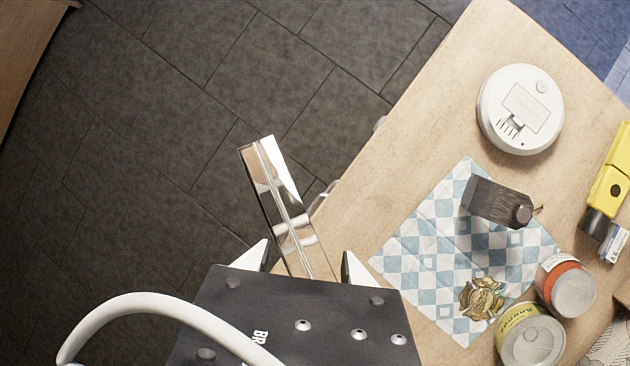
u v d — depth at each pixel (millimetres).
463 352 550
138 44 1417
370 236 550
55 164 1504
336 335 162
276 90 1375
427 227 535
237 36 1373
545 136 480
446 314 547
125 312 123
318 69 1354
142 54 1418
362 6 1318
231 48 1380
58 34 1456
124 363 1550
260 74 1376
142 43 1415
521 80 477
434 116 527
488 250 533
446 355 553
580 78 499
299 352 149
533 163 517
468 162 527
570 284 452
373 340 162
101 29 1430
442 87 523
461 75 519
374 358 151
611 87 1241
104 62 1439
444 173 532
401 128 534
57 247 1539
